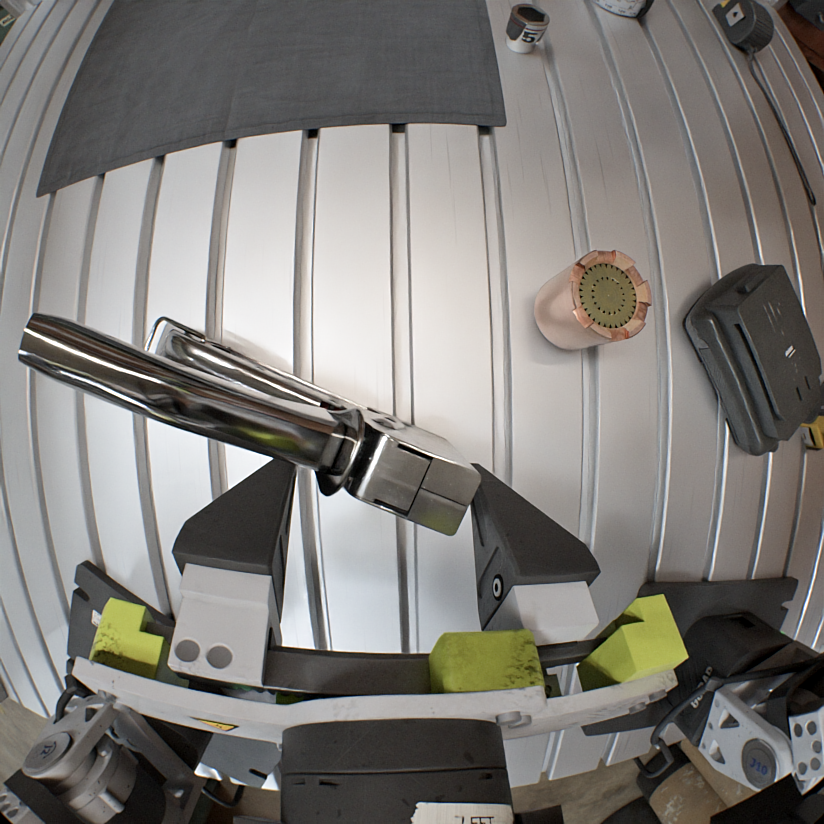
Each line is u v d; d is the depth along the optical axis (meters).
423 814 0.053
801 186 0.233
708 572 0.243
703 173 0.229
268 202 0.221
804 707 0.103
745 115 0.229
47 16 0.200
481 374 0.228
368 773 0.061
